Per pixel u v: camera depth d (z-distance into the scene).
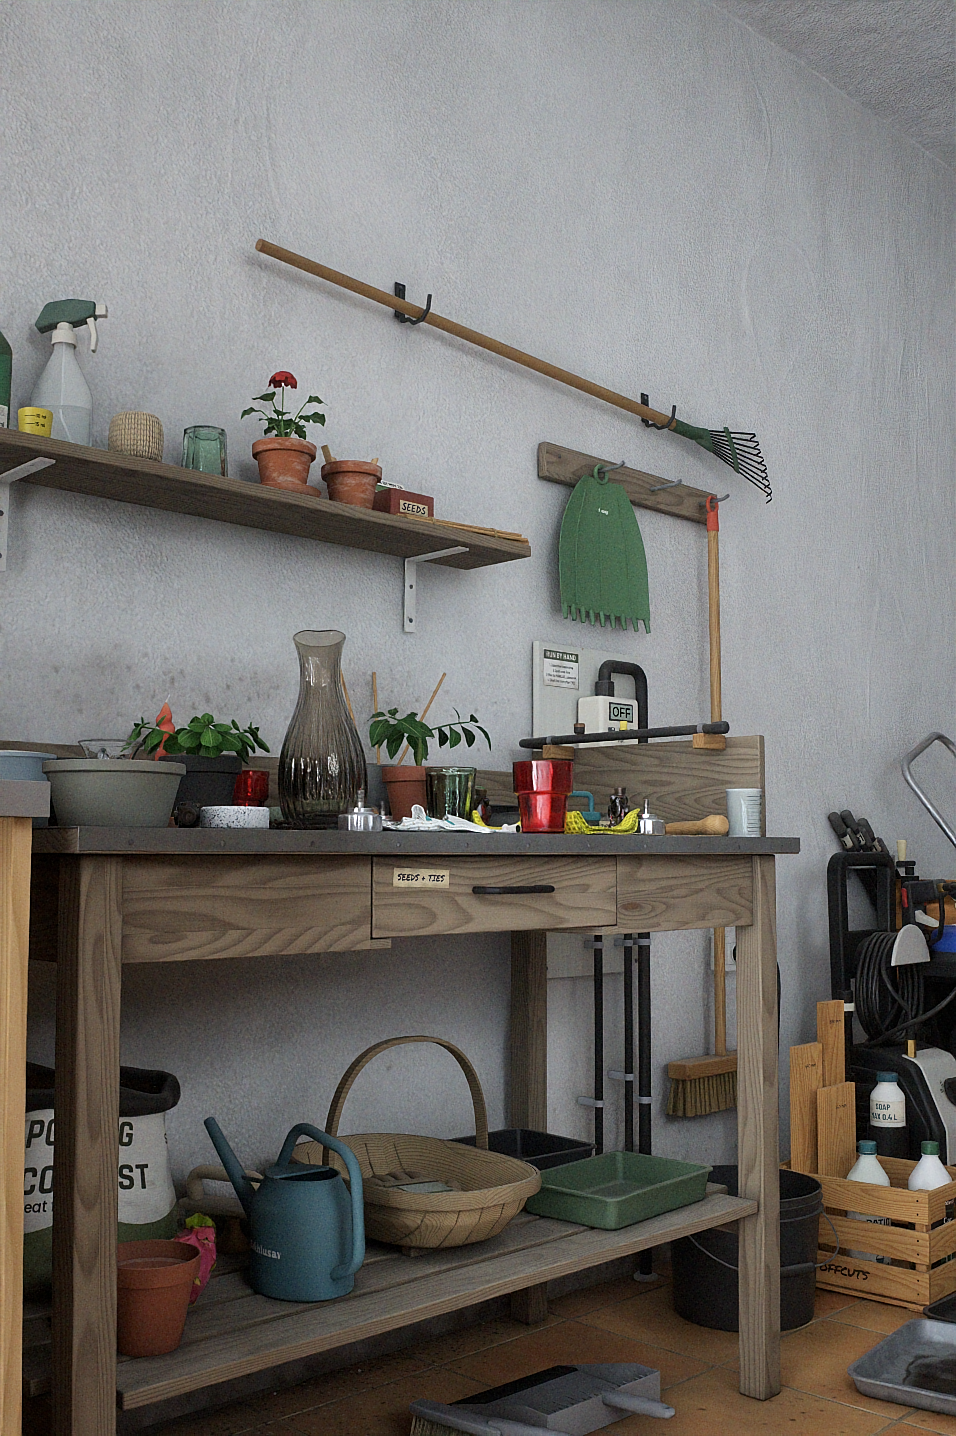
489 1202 1.728
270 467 2.078
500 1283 1.674
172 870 1.400
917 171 3.838
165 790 1.416
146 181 2.088
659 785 2.328
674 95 3.061
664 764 2.323
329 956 2.235
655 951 2.829
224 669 2.129
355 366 2.364
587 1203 1.919
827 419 3.462
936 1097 2.868
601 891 1.866
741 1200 2.067
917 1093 2.862
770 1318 2.059
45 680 1.918
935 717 3.758
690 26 3.124
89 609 1.974
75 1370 1.271
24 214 1.939
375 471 2.196
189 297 2.131
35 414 1.760
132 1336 1.405
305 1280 1.590
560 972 2.588
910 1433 1.911
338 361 2.337
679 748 2.303
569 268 2.786
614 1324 2.391
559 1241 1.851
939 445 3.891
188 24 2.162
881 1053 2.933
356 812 1.618
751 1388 2.052
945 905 3.310
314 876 1.527
